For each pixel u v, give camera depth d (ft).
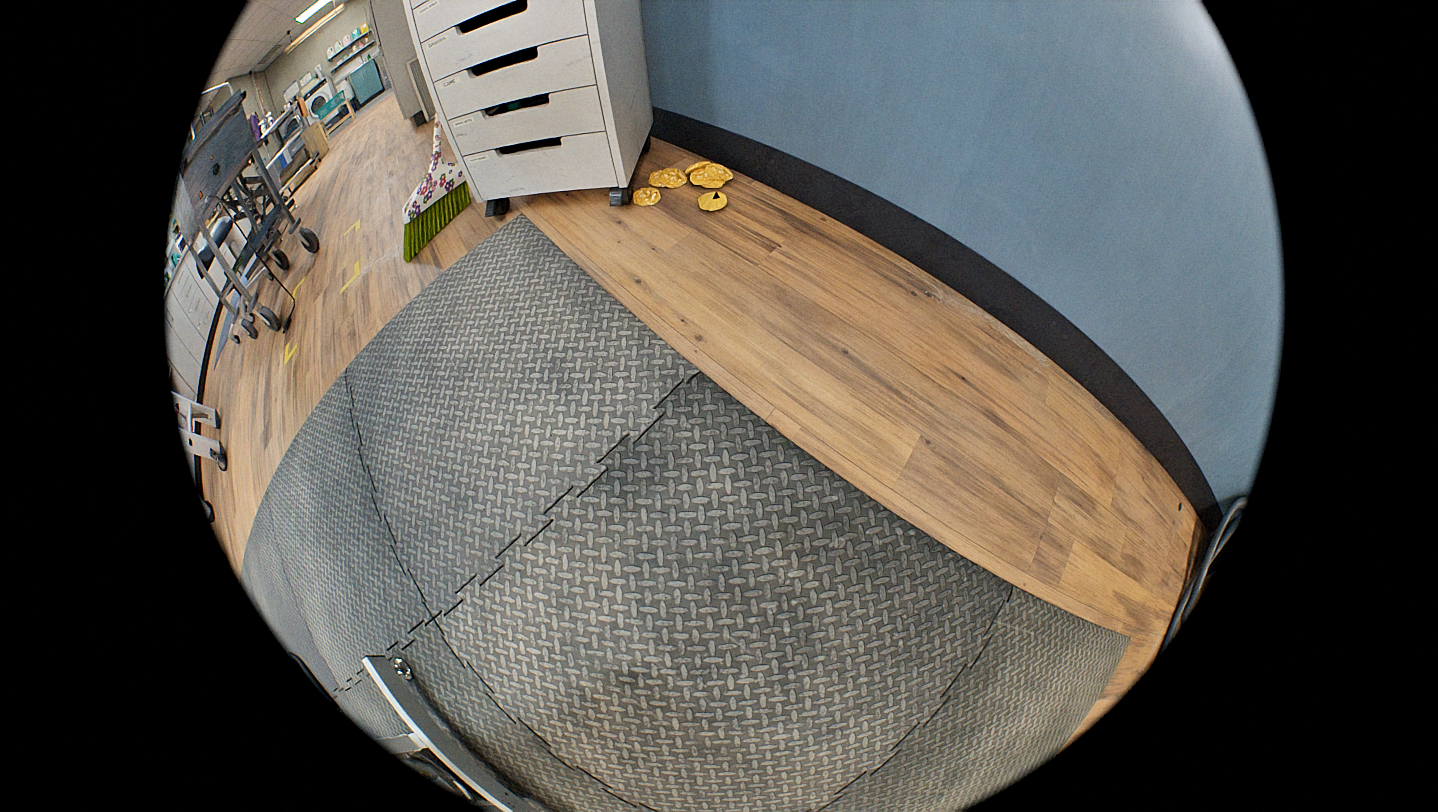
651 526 1.216
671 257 2.153
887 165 1.857
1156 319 0.871
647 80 2.555
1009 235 1.521
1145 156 0.636
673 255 2.163
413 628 0.655
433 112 4.688
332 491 0.966
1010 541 1.036
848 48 1.525
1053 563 0.873
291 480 0.837
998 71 1.058
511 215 2.487
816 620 0.954
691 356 1.740
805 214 2.406
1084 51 0.642
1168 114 0.399
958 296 1.959
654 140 3.109
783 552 1.149
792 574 1.088
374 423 1.332
